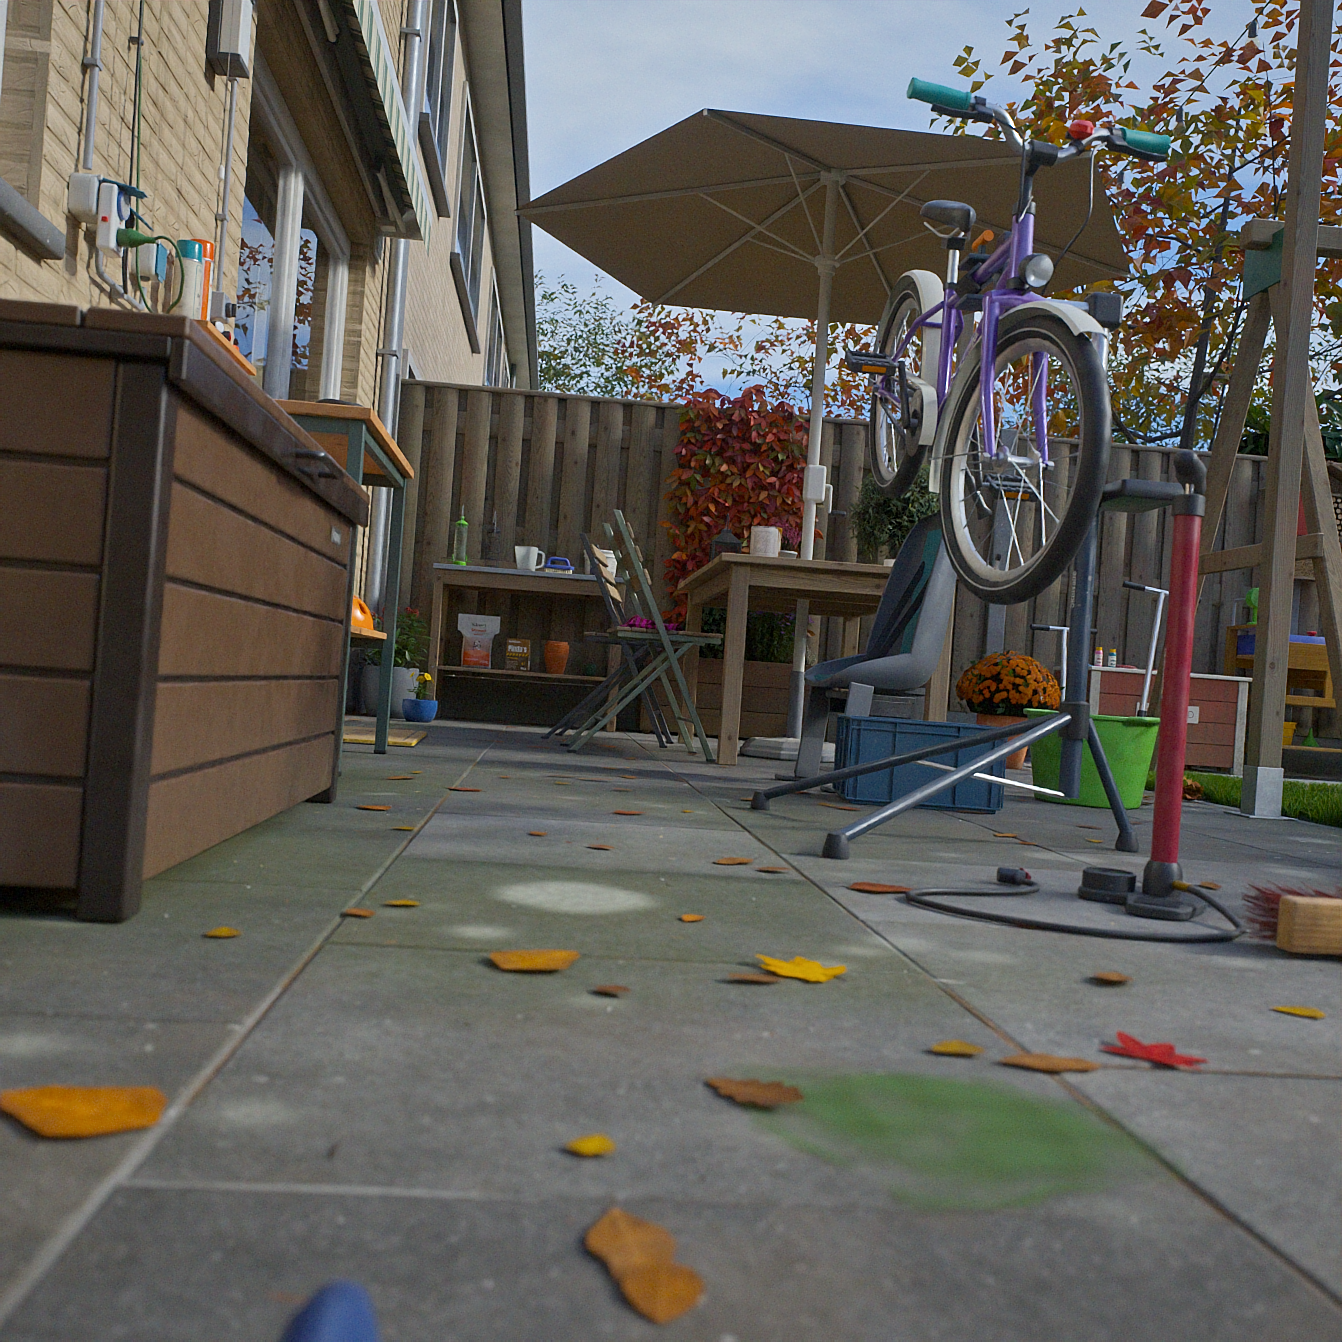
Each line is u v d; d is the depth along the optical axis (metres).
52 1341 0.511
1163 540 7.537
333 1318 0.467
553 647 6.919
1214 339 8.596
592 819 2.528
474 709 7.188
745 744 5.382
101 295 2.889
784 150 4.872
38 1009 0.968
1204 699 6.937
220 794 1.626
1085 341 2.148
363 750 4.021
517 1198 0.681
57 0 2.546
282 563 1.890
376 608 6.930
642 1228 0.646
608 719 4.710
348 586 2.479
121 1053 0.875
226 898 1.455
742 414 7.201
